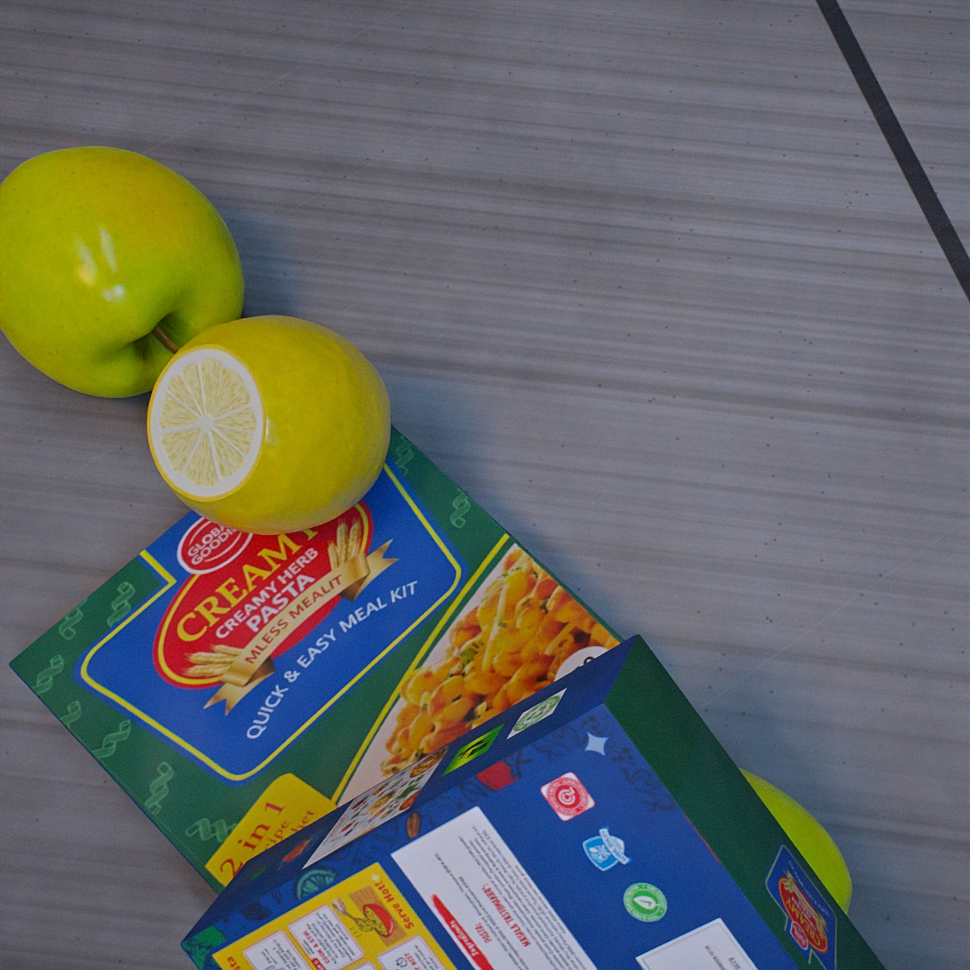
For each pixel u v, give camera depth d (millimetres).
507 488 508
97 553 499
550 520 503
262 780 433
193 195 484
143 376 489
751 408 519
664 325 532
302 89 571
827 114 566
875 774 471
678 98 569
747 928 330
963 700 480
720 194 552
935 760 472
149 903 456
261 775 434
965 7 584
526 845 340
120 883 459
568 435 515
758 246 544
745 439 515
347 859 354
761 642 487
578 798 332
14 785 470
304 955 366
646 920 337
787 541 500
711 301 535
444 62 575
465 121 565
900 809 466
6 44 578
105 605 454
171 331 490
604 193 553
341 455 418
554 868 339
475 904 348
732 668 484
